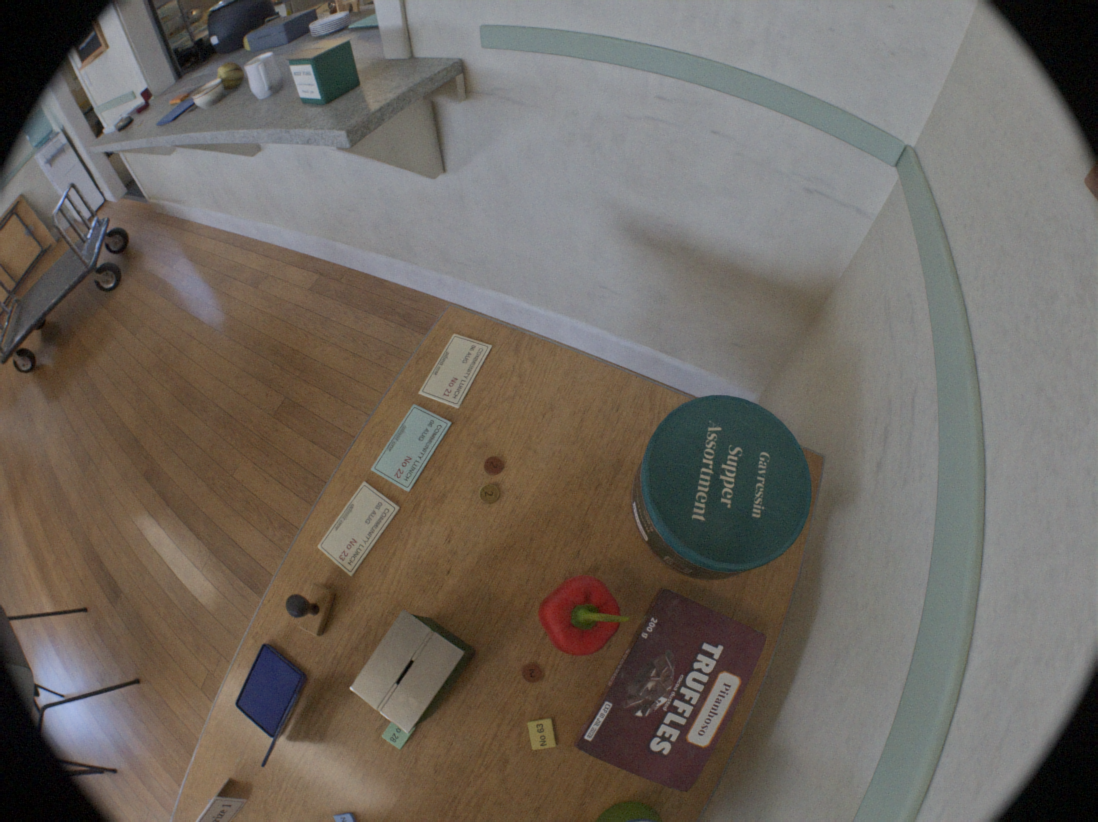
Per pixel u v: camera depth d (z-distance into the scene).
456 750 0.401
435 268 1.477
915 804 0.140
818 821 0.221
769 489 0.451
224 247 1.821
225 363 1.483
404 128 0.854
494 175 1.027
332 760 0.382
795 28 0.454
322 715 0.408
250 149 1.198
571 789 0.380
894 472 0.403
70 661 0.863
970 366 0.290
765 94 0.573
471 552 0.508
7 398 1.444
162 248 1.894
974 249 0.317
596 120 0.788
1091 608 0.095
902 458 0.395
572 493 0.540
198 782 0.332
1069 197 0.154
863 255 0.695
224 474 1.274
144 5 0.738
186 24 1.202
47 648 0.855
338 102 0.675
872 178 0.599
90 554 1.088
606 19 0.584
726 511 0.441
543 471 0.553
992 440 0.246
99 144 0.958
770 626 0.460
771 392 1.138
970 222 0.326
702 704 0.394
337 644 0.451
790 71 0.525
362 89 0.697
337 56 0.616
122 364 1.507
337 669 0.437
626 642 0.460
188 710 0.894
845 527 0.473
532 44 0.665
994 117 0.255
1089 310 0.142
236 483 1.261
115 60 0.908
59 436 1.324
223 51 1.149
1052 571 0.138
